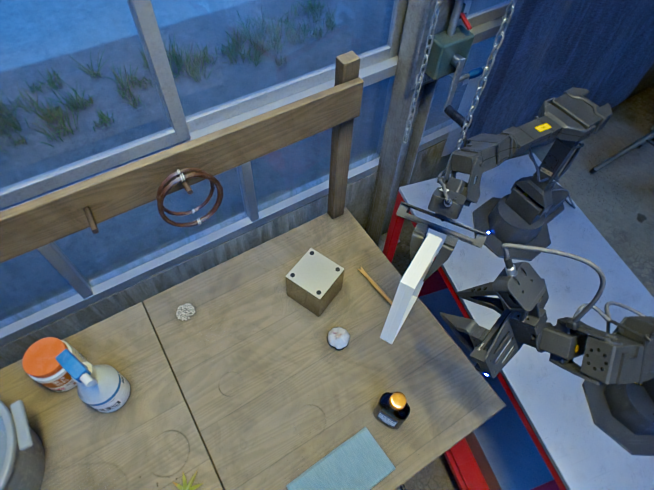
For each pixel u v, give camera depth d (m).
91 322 1.548
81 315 1.491
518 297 0.515
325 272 1.055
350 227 1.253
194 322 1.083
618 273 1.188
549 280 1.170
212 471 0.906
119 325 1.074
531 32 1.305
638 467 0.929
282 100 1.317
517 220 1.173
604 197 2.389
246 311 1.103
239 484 0.895
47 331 1.458
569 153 0.988
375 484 0.900
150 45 0.962
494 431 1.482
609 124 2.713
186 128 1.171
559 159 1.010
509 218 1.176
